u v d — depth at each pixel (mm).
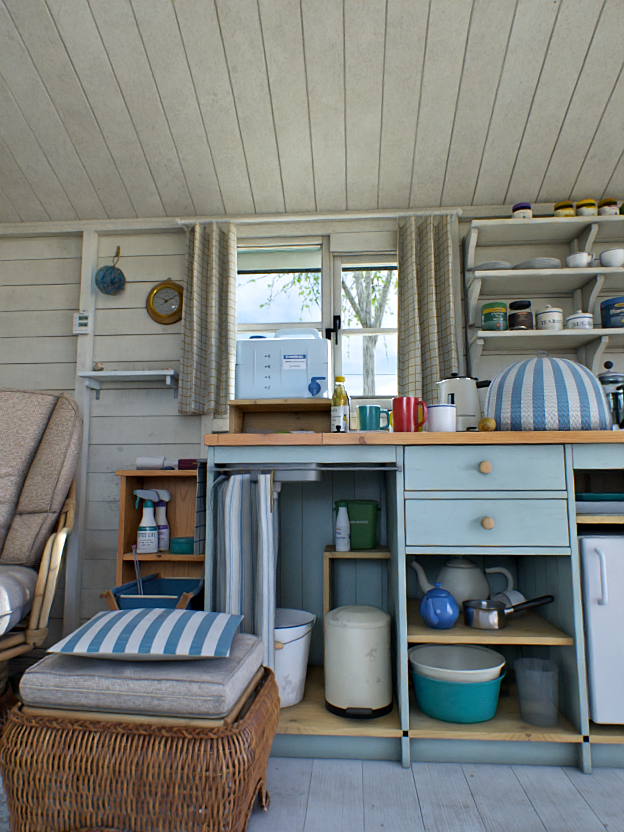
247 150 2025
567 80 1778
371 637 1594
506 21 1635
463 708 1524
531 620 1706
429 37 1678
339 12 1625
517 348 2147
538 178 2097
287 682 1646
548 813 1275
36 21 1667
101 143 2015
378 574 2055
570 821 1244
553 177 2092
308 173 2103
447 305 2098
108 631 1169
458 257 2193
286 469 1585
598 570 1515
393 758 1521
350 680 1579
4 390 2081
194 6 1621
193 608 1615
